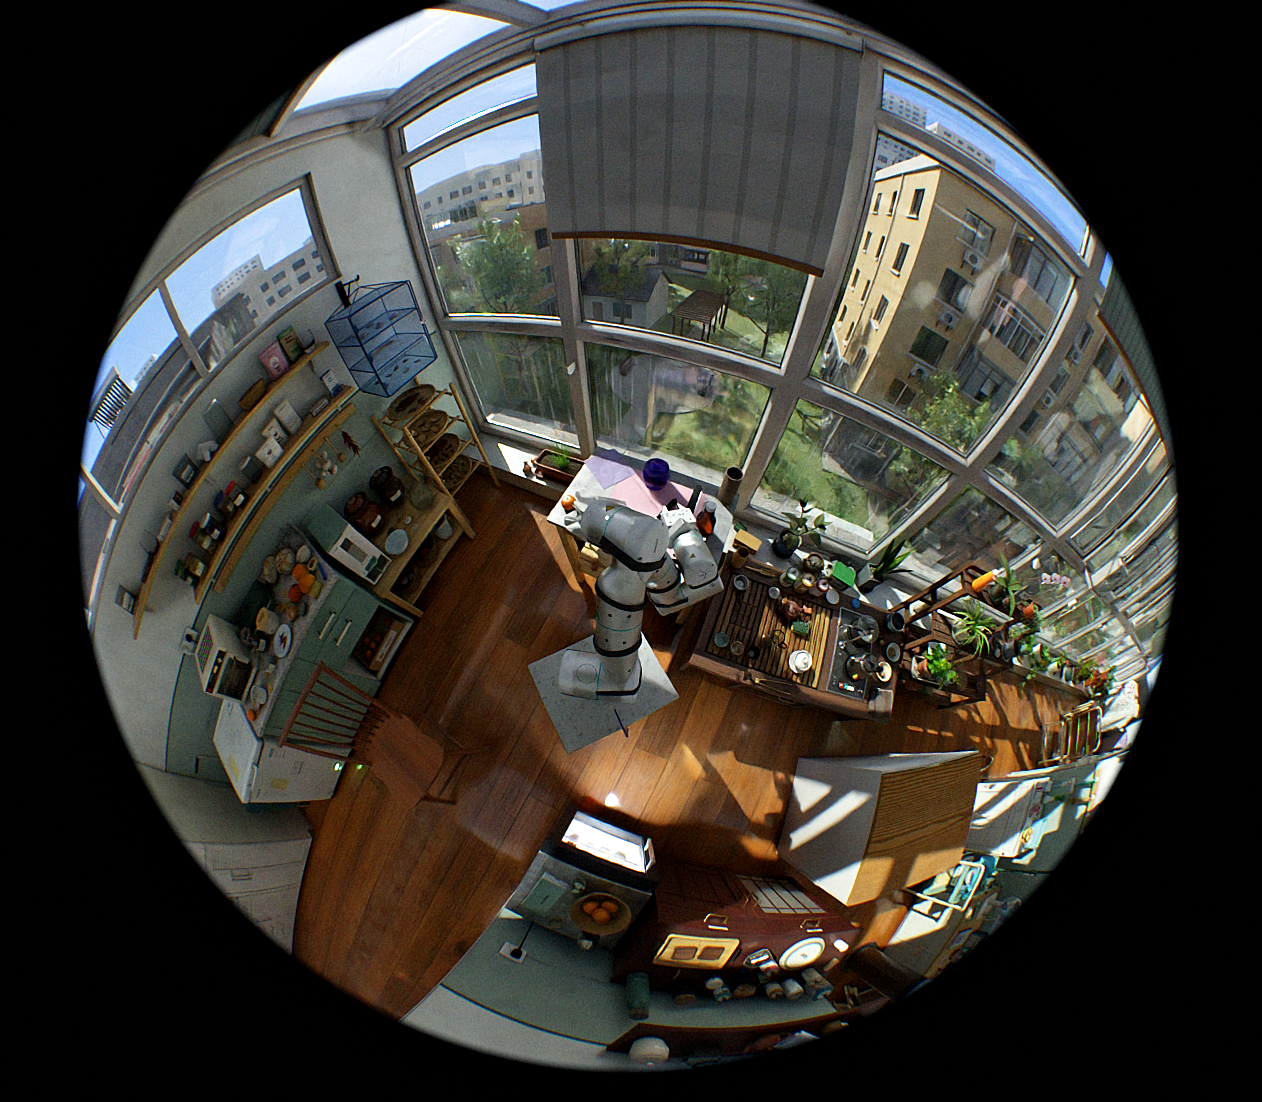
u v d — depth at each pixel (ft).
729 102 1.135
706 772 4.545
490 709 5.140
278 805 2.119
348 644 4.045
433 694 5.191
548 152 2.082
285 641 2.874
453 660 5.616
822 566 5.845
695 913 1.811
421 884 2.701
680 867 3.102
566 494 4.739
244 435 2.491
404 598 5.944
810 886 2.809
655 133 1.685
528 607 6.302
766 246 2.425
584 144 1.943
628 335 4.387
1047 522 2.442
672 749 4.816
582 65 0.928
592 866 2.345
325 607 3.503
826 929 1.145
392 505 5.701
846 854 2.036
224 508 2.251
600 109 1.497
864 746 4.423
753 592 4.833
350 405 4.370
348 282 2.908
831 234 1.971
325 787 3.182
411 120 1.473
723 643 4.375
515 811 4.067
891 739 4.376
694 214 2.423
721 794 4.286
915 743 4.180
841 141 1.050
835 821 2.666
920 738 4.212
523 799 4.219
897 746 4.254
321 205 1.707
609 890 2.132
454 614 6.156
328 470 4.253
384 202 2.689
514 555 6.949
